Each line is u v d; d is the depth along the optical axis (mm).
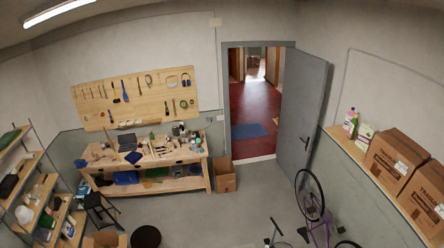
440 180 698
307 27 2293
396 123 1241
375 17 1224
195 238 2285
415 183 826
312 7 2067
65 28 1754
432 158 900
